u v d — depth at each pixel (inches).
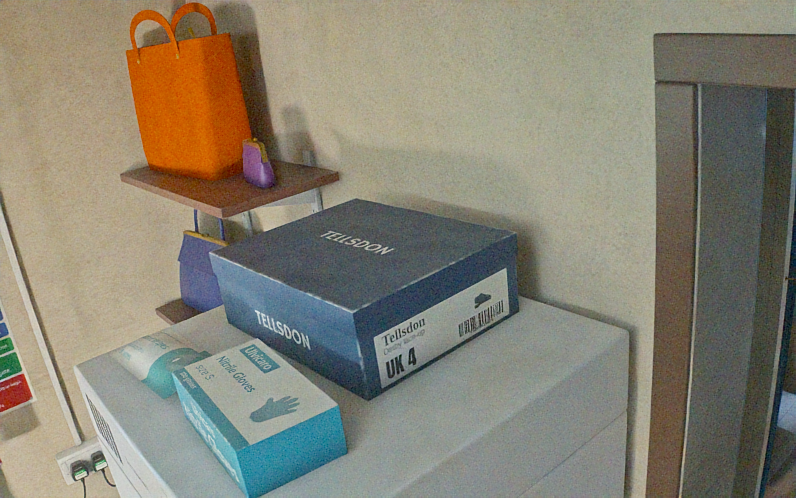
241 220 73.85
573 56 34.36
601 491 37.79
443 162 45.12
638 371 37.75
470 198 44.22
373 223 42.50
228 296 41.79
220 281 41.98
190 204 52.97
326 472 28.23
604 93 33.66
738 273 36.26
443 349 35.78
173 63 56.00
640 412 38.55
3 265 61.81
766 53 26.03
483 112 40.77
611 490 38.59
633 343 37.42
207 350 40.22
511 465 31.30
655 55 30.15
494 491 30.90
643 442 39.05
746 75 27.05
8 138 59.79
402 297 32.89
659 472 38.07
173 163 61.38
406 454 28.71
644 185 33.61
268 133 62.69
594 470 36.64
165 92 57.96
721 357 37.14
